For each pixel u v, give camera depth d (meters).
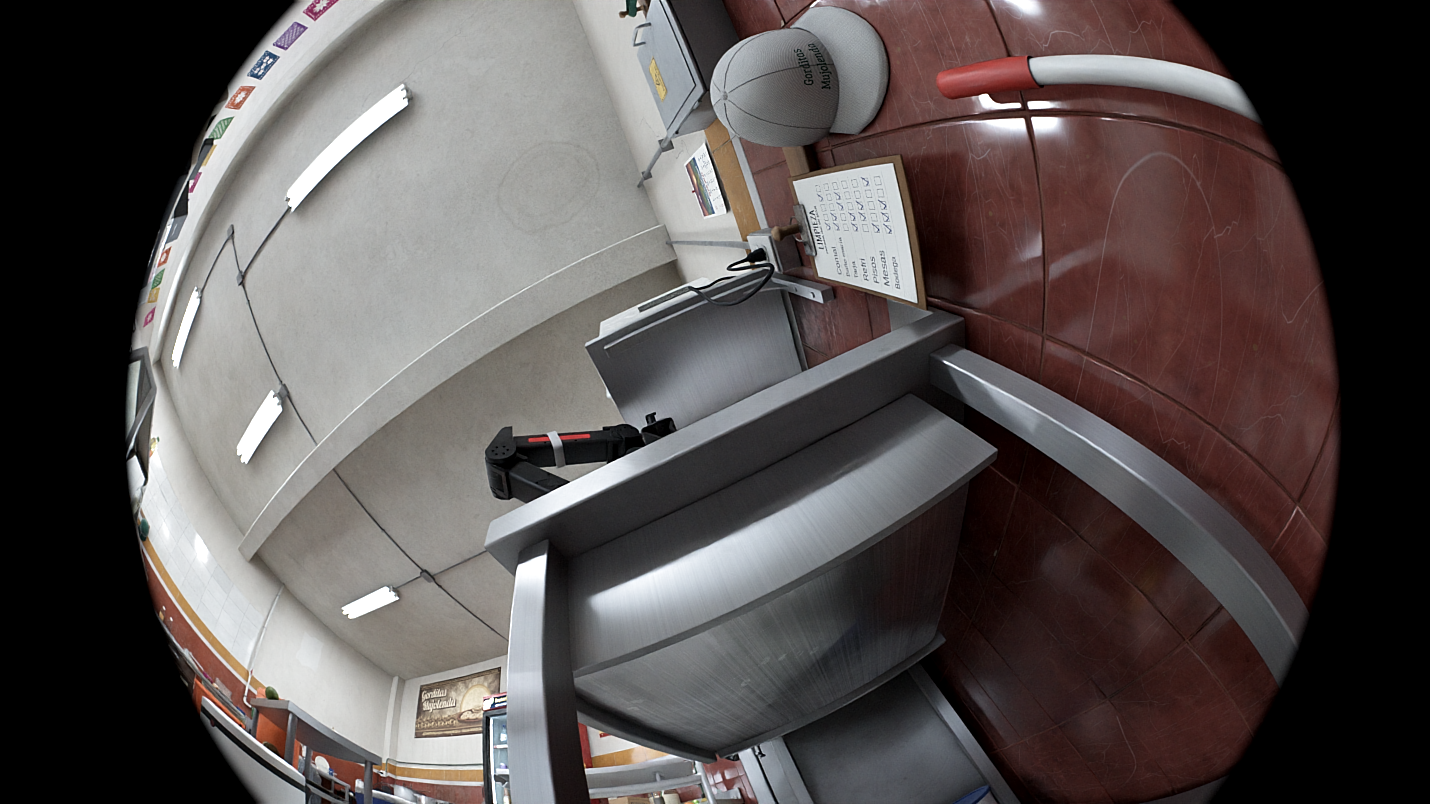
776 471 0.347
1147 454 0.160
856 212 0.376
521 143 1.557
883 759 0.738
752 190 0.709
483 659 3.282
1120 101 0.078
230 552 1.097
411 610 2.671
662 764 0.950
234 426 1.153
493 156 1.530
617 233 2.025
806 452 0.355
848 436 0.353
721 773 1.998
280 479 1.601
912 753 0.720
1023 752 0.444
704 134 0.781
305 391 1.537
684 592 0.268
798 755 0.833
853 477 0.309
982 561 0.502
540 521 0.306
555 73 1.392
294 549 1.853
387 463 2.061
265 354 1.220
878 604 0.345
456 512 2.443
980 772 0.544
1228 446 0.093
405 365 1.864
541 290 1.841
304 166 0.840
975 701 0.649
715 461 0.336
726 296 0.786
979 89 0.155
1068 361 0.248
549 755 0.147
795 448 0.359
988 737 0.608
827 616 0.318
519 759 0.143
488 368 2.108
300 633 1.793
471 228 1.688
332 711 1.595
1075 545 0.295
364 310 1.582
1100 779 0.188
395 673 2.986
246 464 1.327
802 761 0.812
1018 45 0.117
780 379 0.953
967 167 0.251
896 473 0.296
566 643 0.247
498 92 1.325
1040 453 0.323
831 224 0.436
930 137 0.267
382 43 0.664
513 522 0.315
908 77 0.235
